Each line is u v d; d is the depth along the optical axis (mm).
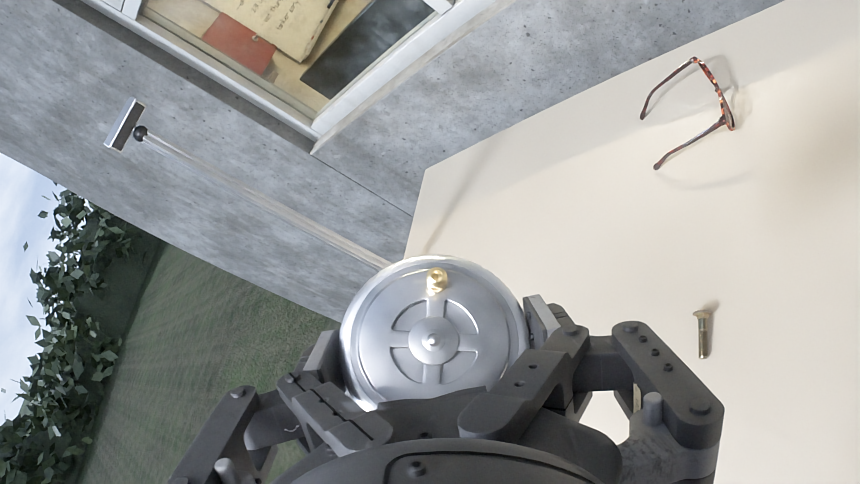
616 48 824
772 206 464
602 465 88
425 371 170
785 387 374
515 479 60
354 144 1241
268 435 144
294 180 1447
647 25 759
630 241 614
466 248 890
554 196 769
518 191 847
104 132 1372
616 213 653
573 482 63
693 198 560
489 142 992
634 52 820
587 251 666
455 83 994
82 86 1168
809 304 387
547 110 886
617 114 734
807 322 382
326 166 1352
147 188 1672
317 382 145
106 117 1295
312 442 128
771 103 508
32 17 937
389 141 1206
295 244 1857
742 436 387
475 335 174
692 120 608
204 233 1939
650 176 631
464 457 64
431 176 1116
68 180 1745
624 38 799
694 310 497
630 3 729
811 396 350
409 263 192
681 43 770
